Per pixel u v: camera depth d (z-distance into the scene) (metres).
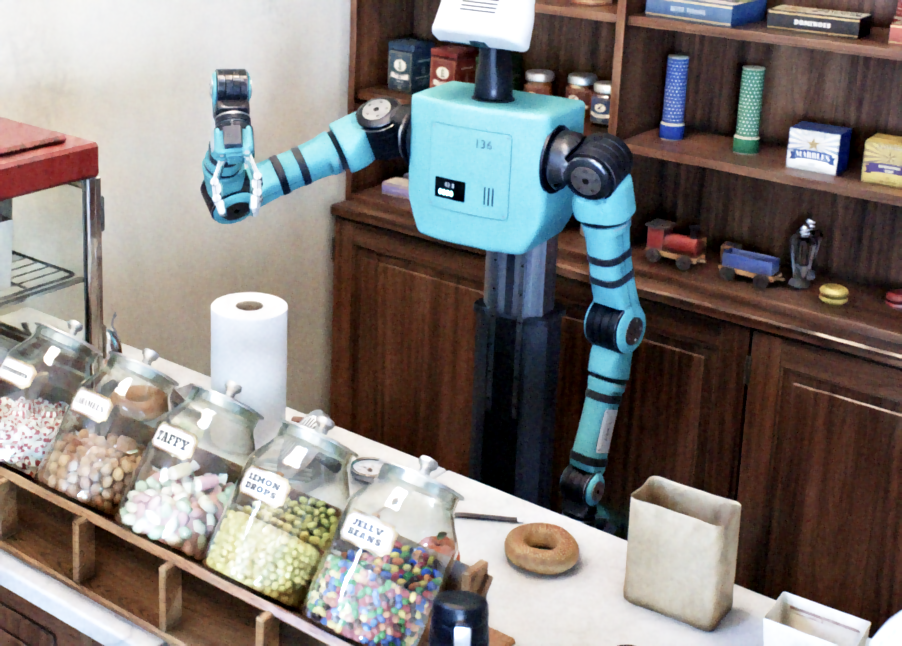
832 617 1.806
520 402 2.916
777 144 3.166
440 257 3.481
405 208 3.580
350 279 3.685
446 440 3.576
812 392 2.926
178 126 3.217
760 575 3.079
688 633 1.876
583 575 2.001
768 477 3.023
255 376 2.299
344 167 2.799
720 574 1.864
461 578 1.771
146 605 1.891
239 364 2.294
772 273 3.059
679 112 3.171
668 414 3.151
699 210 3.328
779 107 3.159
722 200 3.286
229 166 2.668
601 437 2.693
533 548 2.003
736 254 3.138
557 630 1.874
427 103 2.686
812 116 3.115
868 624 1.781
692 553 1.870
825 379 2.904
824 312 2.936
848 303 2.989
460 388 3.517
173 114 3.198
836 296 2.965
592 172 2.517
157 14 3.105
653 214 3.372
